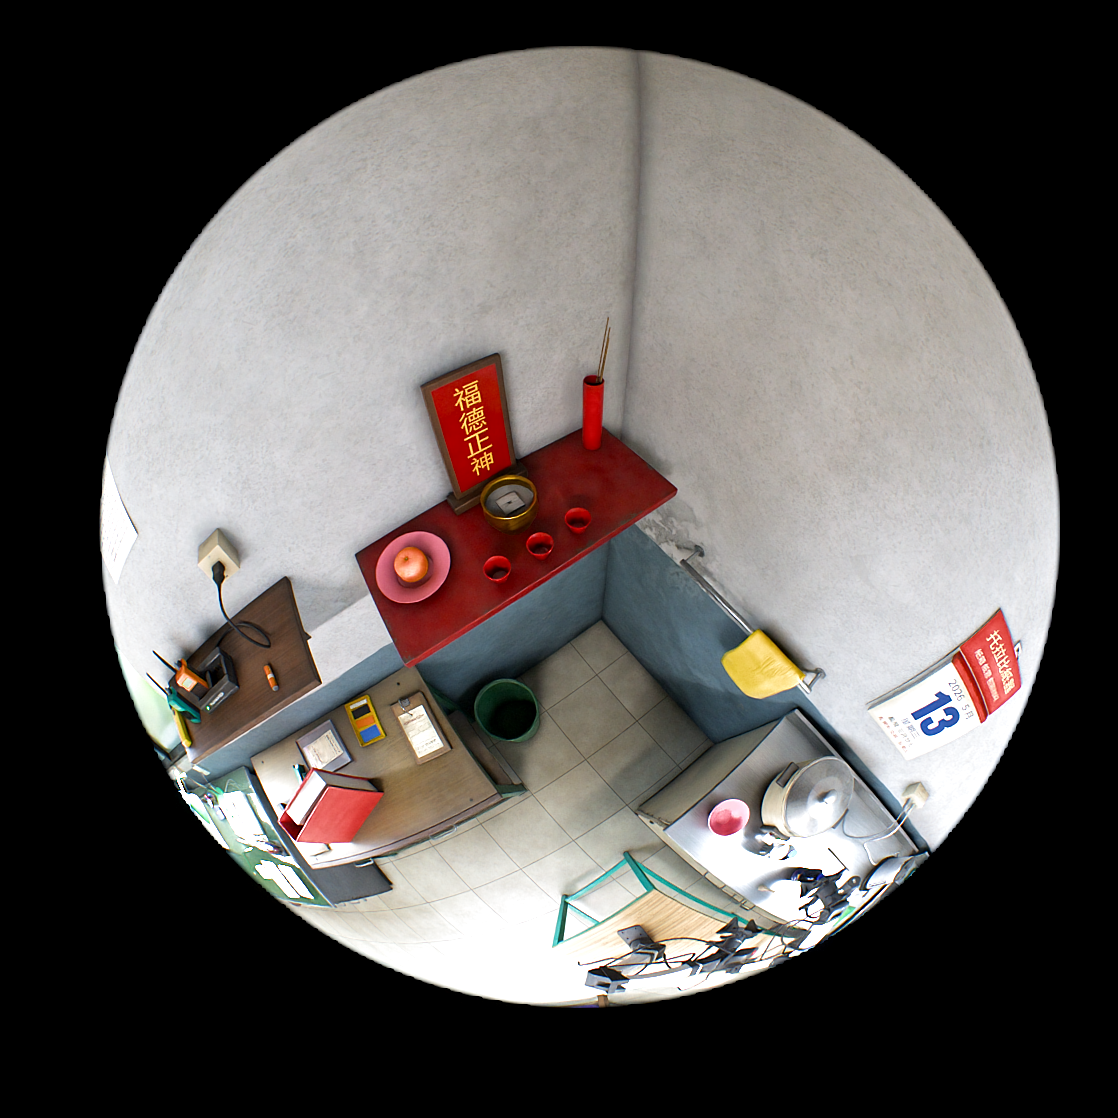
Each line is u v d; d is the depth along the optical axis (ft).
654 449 3.178
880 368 1.308
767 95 0.413
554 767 5.204
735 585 3.165
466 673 4.746
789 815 2.103
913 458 1.364
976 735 1.019
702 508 3.051
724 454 2.557
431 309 1.668
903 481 1.476
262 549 1.800
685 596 3.956
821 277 1.291
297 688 1.623
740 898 2.720
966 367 0.818
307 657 1.740
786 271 1.433
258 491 1.589
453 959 2.332
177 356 0.713
